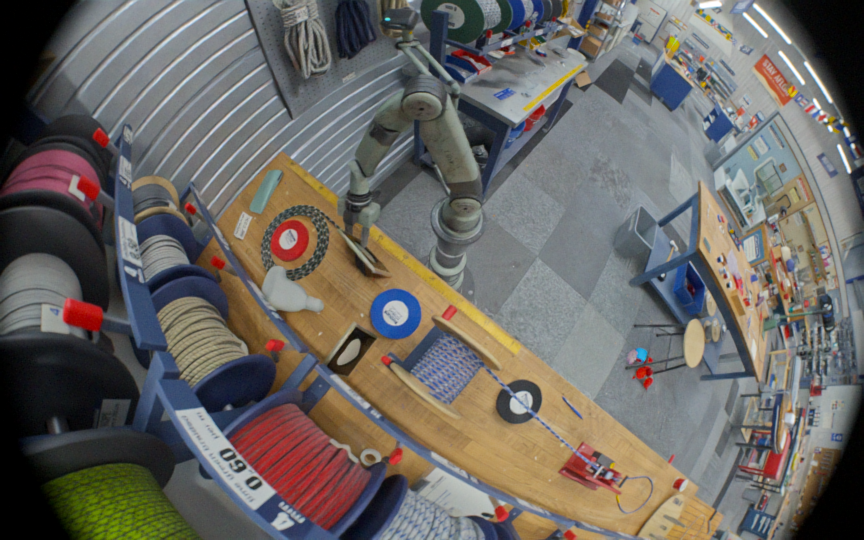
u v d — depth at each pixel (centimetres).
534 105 107.2
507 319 170.7
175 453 15.1
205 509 18.2
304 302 74.8
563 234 188.5
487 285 176.1
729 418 135.7
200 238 83.4
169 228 42.4
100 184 16.0
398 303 77.9
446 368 58.4
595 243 188.2
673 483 57.0
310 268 81.6
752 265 135.4
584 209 195.9
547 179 201.2
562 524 37.3
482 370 76.2
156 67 21.9
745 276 93.3
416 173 196.5
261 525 8.6
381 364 75.7
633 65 324.3
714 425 136.9
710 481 108.2
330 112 104.6
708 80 377.4
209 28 27.4
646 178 214.7
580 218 193.3
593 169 209.0
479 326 79.6
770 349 159.9
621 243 175.5
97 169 13.8
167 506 6.1
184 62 29.4
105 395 8.0
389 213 186.9
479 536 29.5
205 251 82.2
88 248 10.7
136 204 35.0
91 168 12.0
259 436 28.1
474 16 70.7
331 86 89.1
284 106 80.5
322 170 131.8
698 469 120.7
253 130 76.1
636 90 279.3
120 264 12.8
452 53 108.2
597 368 162.7
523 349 78.1
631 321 172.5
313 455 31.6
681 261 118.6
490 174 151.8
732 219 224.3
